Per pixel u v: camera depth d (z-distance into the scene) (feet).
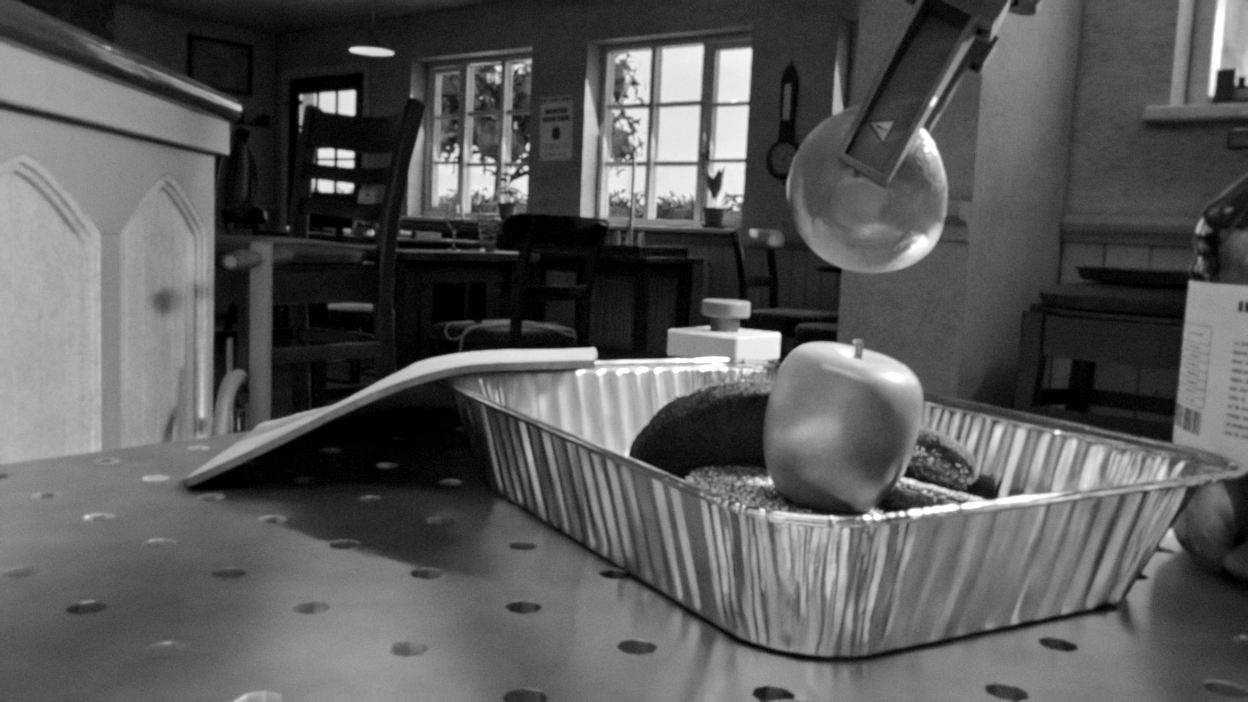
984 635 1.191
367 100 27.136
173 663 1.019
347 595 1.225
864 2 6.904
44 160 4.362
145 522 1.475
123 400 5.496
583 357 1.701
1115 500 1.215
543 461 1.505
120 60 4.752
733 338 2.721
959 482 1.570
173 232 6.192
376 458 1.937
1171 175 7.504
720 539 1.119
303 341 9.145
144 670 1.001
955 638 1.178
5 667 0.994
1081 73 7.847
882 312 6.935
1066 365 8.021
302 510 1.571
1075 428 1.554
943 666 1.098
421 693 0.979
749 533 1.061
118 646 1.053
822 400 1.297
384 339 8.357
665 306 21.221
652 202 22.416
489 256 13.329
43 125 4.341
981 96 6.470
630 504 1.282
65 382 4.790
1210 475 1.235
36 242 4.446
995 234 6.893
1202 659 1.150
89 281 4.940
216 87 28.358
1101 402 7.378
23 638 1.062
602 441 1.985
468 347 12.453
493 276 13.732
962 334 6.619
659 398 2.061
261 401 6.095
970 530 1.115
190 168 6.274
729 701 0.992
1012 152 6.986
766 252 18.614
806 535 1.024
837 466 1.301
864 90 6.935
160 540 1.404
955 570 1.130
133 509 1.536
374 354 8.294
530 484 1.564
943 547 1.098
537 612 1.199
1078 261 7.928
